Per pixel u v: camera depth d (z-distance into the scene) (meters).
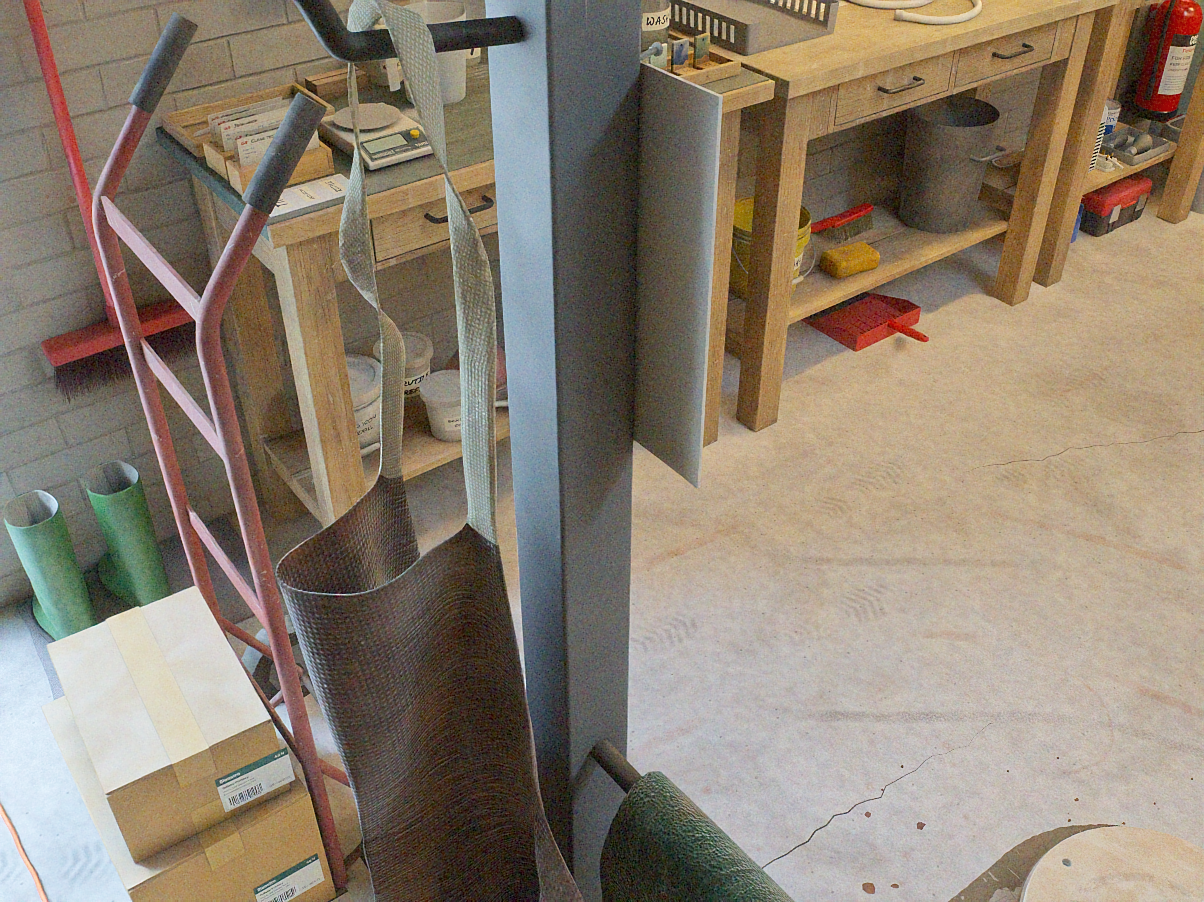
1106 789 1.904
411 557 0.725
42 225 1.930
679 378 0.582
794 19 2.429
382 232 1.845
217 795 1.515
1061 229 3.136
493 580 0.607
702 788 1.911
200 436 2.328
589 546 0.656
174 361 2.210
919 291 3.225
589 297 0.560
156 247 2.076
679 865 0.691
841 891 1.759
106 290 2.001
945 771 1.937
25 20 1.759
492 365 0.525
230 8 1.947
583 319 0.565
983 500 2.503
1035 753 1.965
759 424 2.687
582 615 0.684
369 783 0.656
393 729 0.639
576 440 0.605
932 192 2.960
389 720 0.632
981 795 1.898
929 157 2.910
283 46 2.038
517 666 0.625
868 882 1.771
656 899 0.702
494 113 0.530
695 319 0.552
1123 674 2.106
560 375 0.575
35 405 2.078
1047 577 2.311
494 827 0.771
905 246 2.968
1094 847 1.350
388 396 0.625
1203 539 2.401
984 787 1.910
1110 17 2.790
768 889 0.669
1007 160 3.411
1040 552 2.370
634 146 0.530
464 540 0.598
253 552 1.337
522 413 0.620
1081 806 1.878
